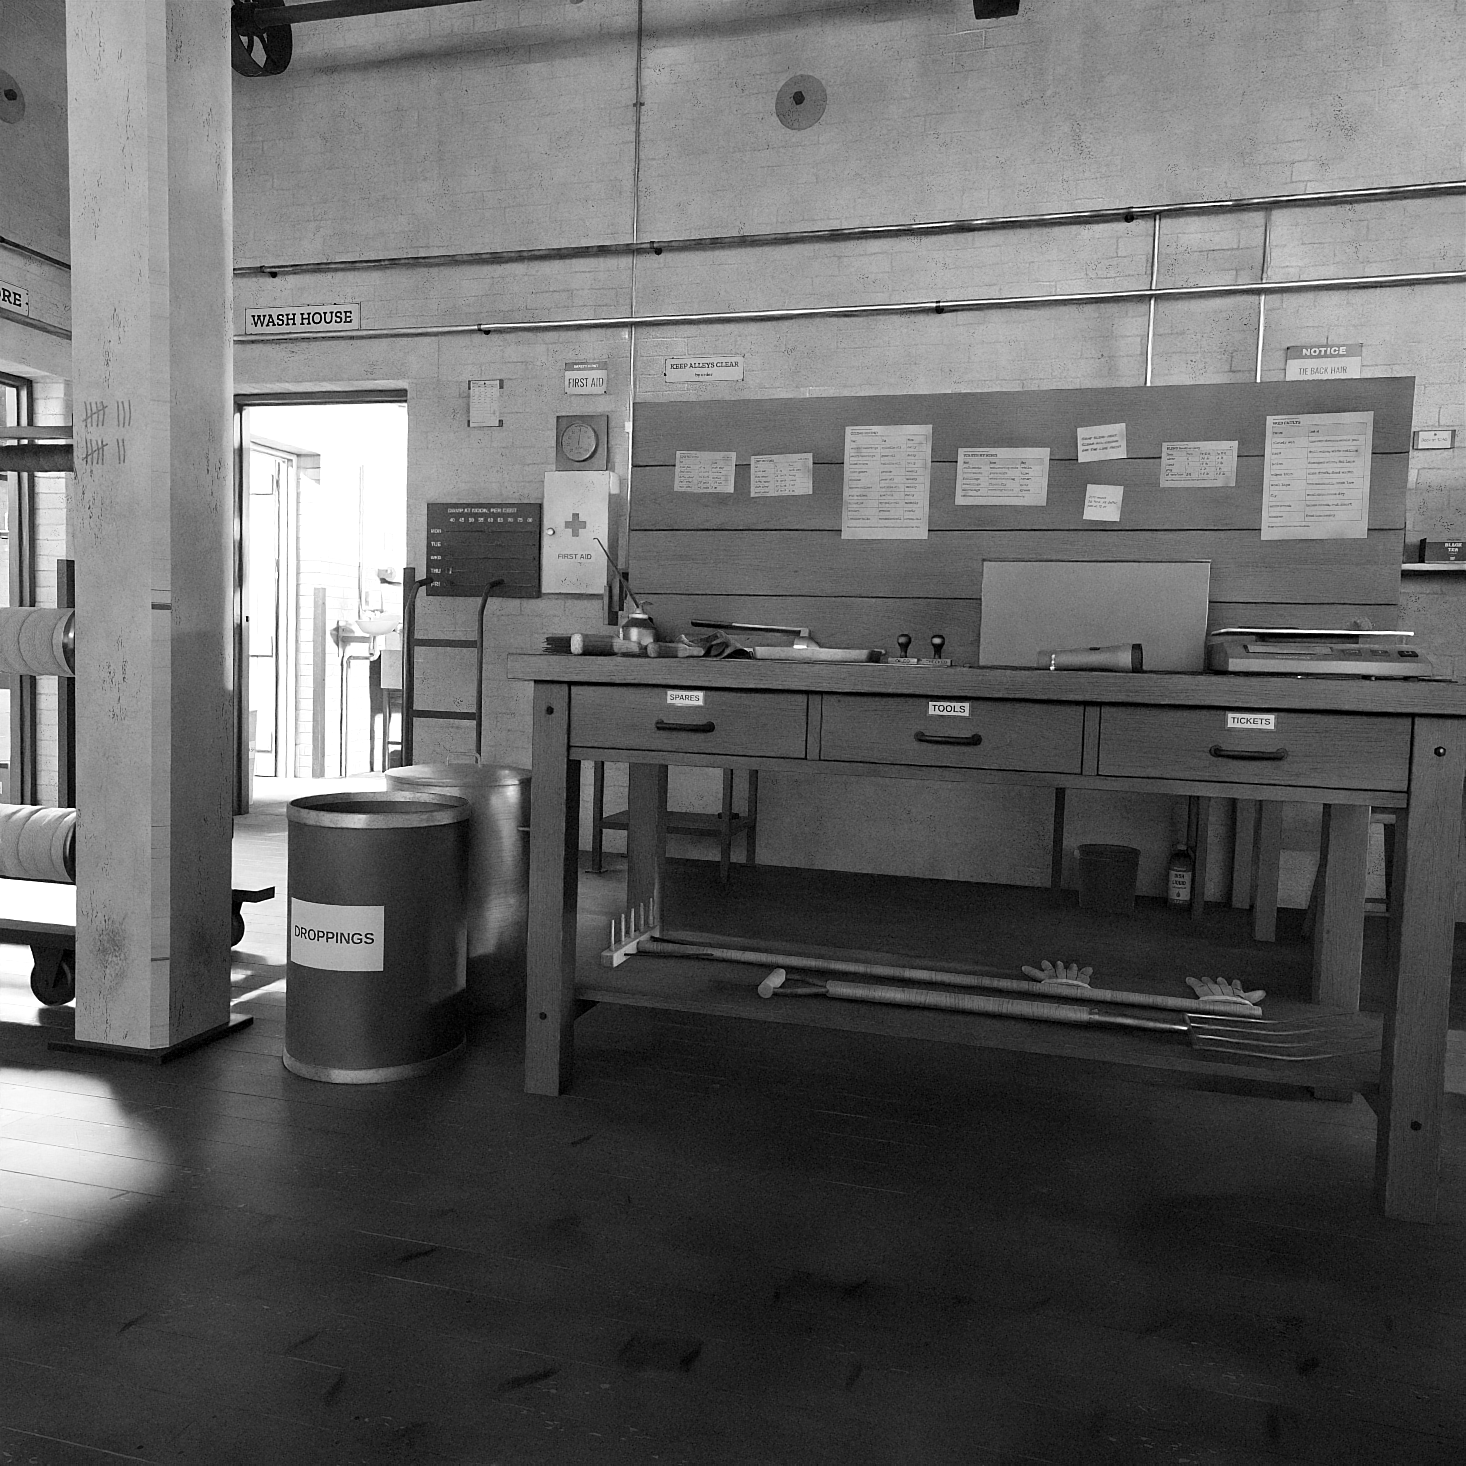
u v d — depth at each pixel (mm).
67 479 5681
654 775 2842
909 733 2122
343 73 5380
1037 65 4576
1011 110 4610
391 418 8317
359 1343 1508
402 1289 1634
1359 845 2433
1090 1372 1496
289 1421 1357
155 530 2429
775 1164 2066
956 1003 2312
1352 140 4301
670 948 2671
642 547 2886
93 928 2517
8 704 7861
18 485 5687
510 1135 2155
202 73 2481
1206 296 4455
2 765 6299
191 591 2508
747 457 2803
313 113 5432
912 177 4723
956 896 4485
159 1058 2457
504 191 5199
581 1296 1629
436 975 2452
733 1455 1319
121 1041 2512
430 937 2433
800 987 2460
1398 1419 1431
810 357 4871
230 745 2647
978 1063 2620
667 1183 1980
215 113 2522
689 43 4941
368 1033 2383
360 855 2357
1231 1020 2289
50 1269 1667
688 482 2846
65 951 2854
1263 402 2496
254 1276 1659
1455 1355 1570
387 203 5356
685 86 4955
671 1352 1505
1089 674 1990
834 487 2751
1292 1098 2478
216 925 2632
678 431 2846
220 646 2601
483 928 2839
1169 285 4487
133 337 2412
